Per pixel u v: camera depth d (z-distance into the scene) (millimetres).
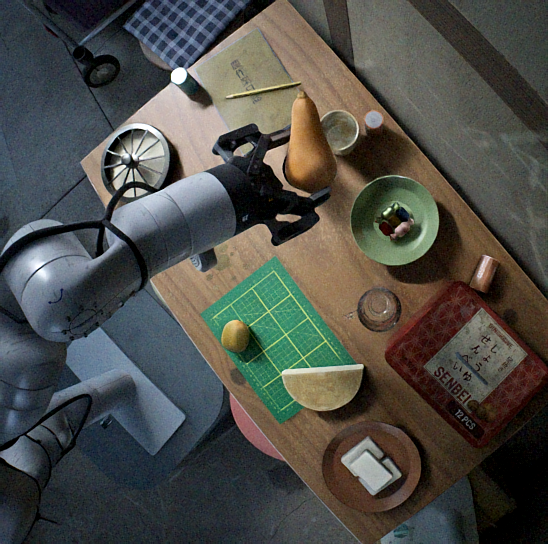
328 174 536
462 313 648
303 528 1128
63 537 1105
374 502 652
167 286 752
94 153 809
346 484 663
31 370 290
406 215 749
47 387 308
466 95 529
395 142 799
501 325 643
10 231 1339
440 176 784
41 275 278
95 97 1437
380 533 651
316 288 748
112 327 984
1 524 298
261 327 732
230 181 429
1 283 295
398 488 659
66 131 1412
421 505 661
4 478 331
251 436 841
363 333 730
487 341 638
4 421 287
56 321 273
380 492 660
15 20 1524
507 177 596
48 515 1122
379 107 814
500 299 736
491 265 717
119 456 913
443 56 507
